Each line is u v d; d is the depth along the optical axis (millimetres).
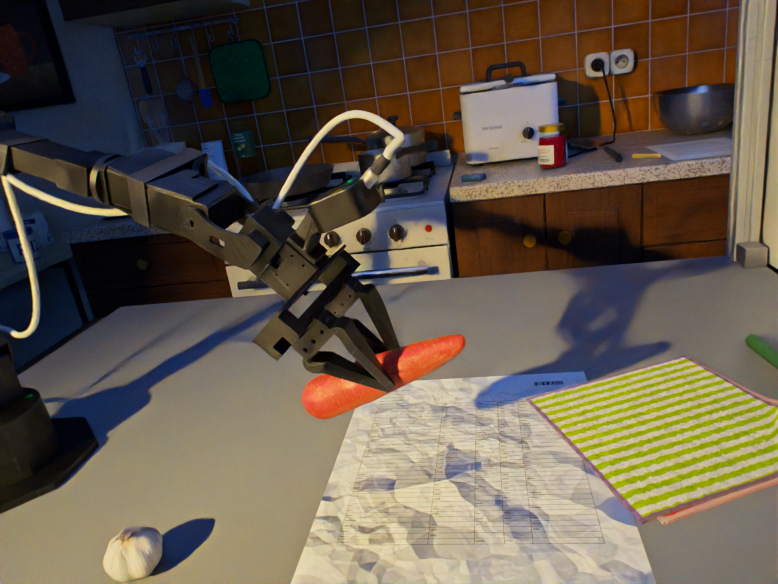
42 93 2116
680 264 1090
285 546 548
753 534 488
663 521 511
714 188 1355
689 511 517
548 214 1433
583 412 677
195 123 2083
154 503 636
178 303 1285
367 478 626
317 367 481
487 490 582
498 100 1575
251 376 896
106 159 503
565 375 770
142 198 488
